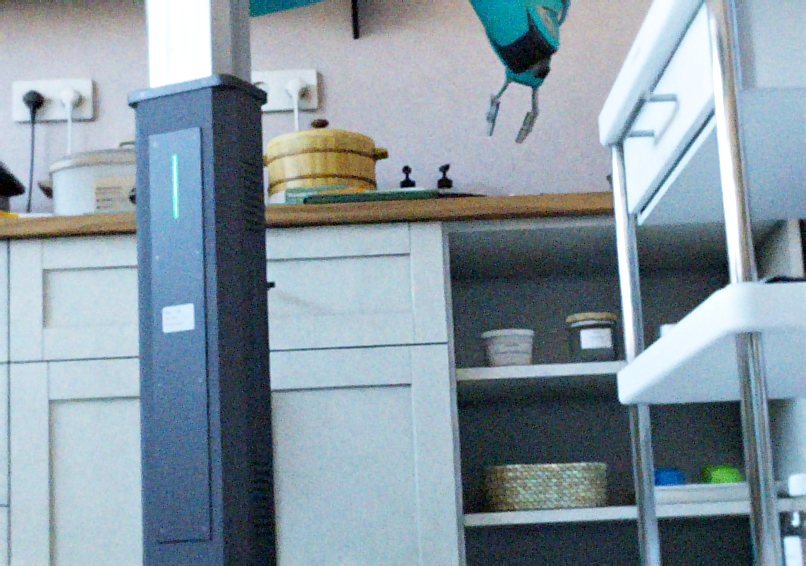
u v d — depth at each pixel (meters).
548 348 2.926
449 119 3.019
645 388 1.652
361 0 3.061
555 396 2.825
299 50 3.041
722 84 1.288
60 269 2.497
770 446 1.236
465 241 2.607
